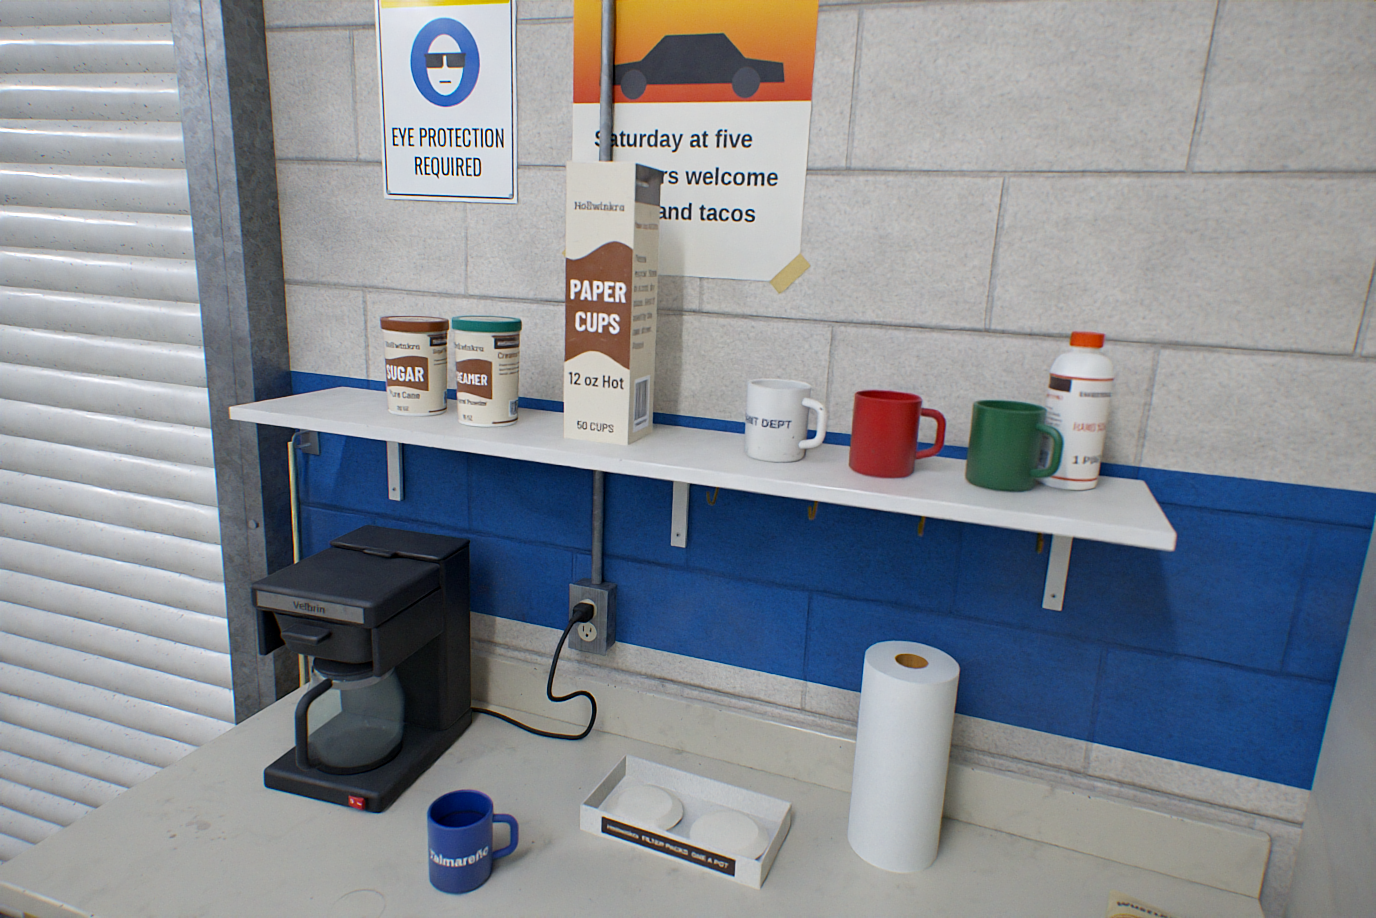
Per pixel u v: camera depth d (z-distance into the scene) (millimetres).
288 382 1573
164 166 1517
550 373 1395
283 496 1595
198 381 1584
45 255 1647
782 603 1339
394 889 1108
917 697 1117
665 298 1302
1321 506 1069
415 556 1330
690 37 1208
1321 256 1018
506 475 1465
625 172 1078
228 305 1484
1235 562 1114
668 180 1261
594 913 1081
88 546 1773
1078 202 1089
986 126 1107
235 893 1093
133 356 1621
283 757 1314
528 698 1518
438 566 1319
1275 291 1040
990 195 1121
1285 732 1136
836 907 1110
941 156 1132
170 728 1801
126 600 1782
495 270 1391
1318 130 995
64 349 1677
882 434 1032
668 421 1342
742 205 1231
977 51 1093
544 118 1308
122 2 1460
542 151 1321
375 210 1444
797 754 1360
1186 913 1137
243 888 1101
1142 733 1196
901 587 1269
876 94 1143
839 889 1141
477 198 1371
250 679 1654
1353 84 977
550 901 1098
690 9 1201
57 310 1661
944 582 1246
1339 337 1028
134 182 1533
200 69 1400
